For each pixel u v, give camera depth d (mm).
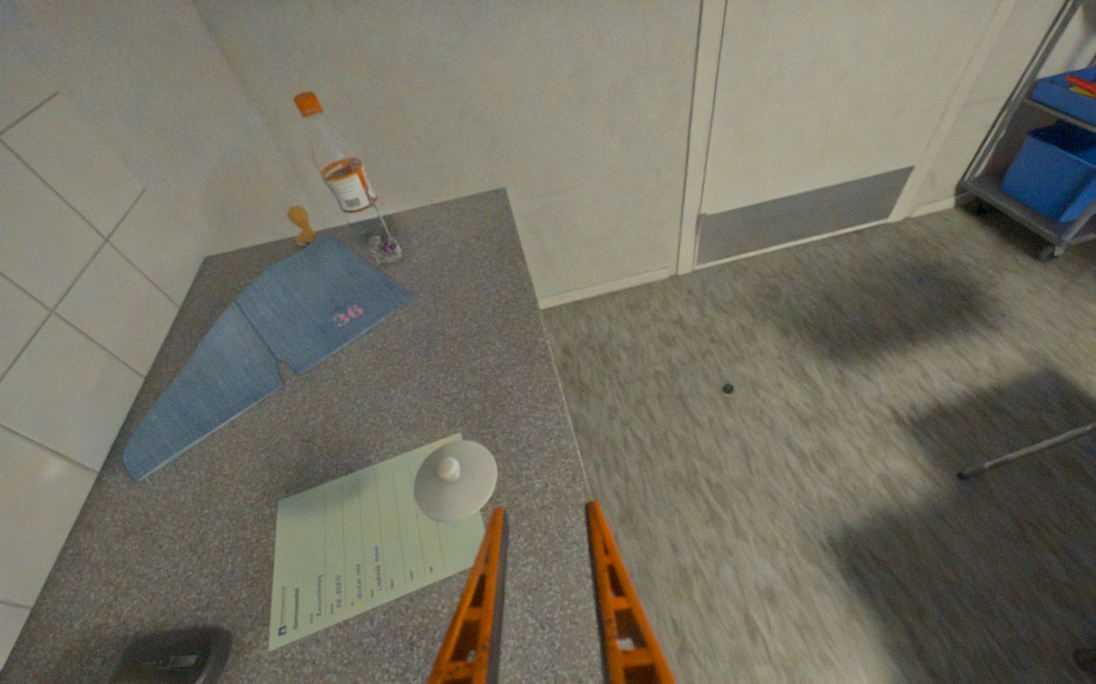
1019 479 1268
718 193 1702
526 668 376
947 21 1415
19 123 569
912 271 1816
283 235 1176
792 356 1626
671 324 1795
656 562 1247
